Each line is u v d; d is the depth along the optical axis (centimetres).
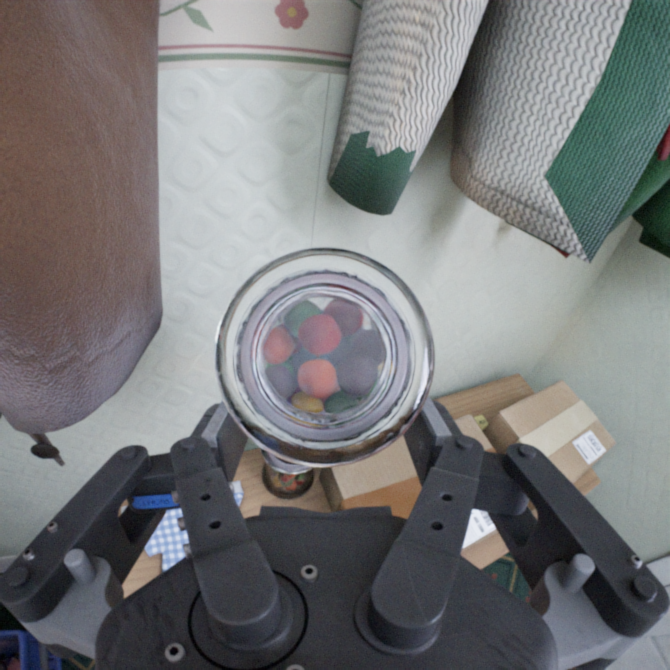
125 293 14.1
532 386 76.0
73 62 7.3
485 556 41.4
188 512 6.6
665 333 41.8
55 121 7.4
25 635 48.4
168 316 31.2
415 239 33.6
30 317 9.4
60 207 8.8
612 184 12.8
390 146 17.4
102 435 40.7
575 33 9.3
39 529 55.3
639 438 49.3
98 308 12.3
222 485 7.4
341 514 7.3
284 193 25.8
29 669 44.7
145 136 12.9
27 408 11.2
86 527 6.6
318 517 7.3
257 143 21.9
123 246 13.0
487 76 14.0
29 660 46.0
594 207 14.2
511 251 39.6
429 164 27.0
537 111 12.9
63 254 9.7
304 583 5.6
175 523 42.0
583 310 58.2
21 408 11.1
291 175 24.7
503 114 14.4
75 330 11.4
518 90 12.9
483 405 60.4
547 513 6.4
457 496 6.5
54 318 10.3
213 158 21.8
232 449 11.8
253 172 23.6
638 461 49.6
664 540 43.4
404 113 15.5
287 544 6.5
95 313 12.2
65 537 6.3
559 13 9.0
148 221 15.1
